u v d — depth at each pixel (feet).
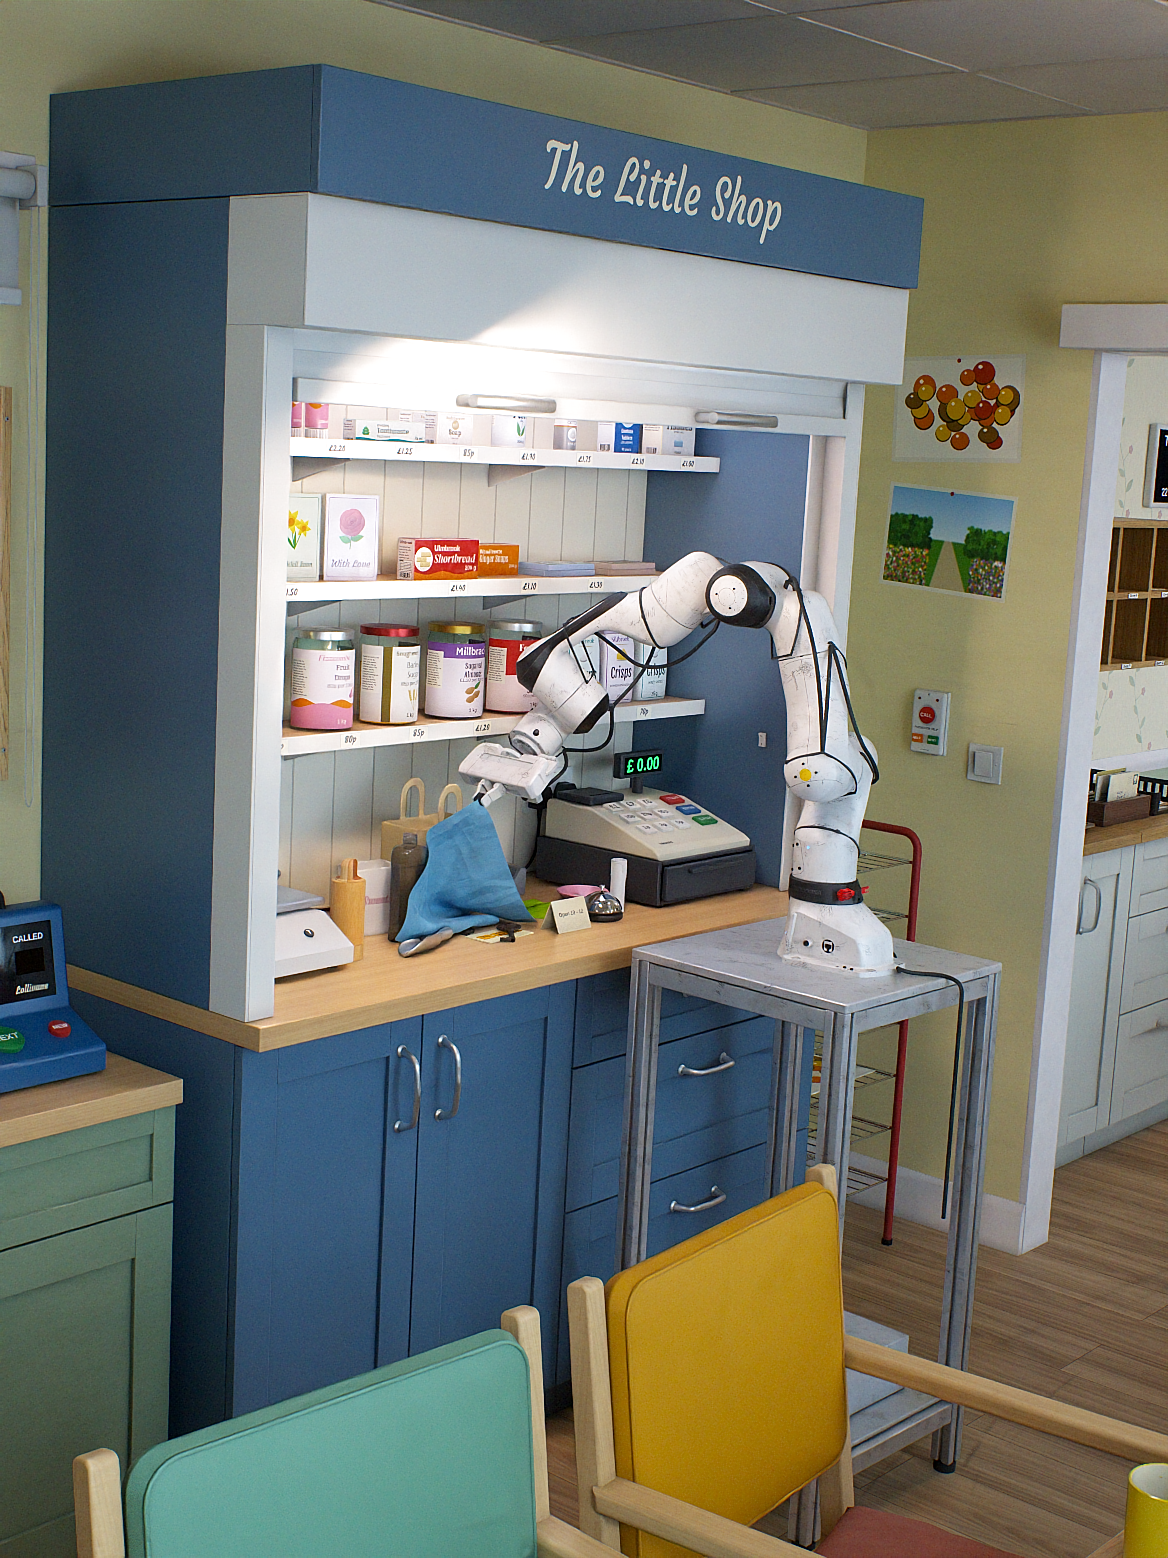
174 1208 10.834
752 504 14.068
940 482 15.926
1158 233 14.614
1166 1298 15.318
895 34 12.452
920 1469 12.527
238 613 10.100
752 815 14.285
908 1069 16.558
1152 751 21.189
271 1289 10.781
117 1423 10.568
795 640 11.630
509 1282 12.199
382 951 11.899
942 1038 16.327
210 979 10.478
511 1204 12.113
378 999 10.889
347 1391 6.604
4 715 10.988
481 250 10.395
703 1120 13.416
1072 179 15.007
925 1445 12.835
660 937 12.593
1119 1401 13.583
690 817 14.052
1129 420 19.887
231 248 9.912
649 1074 12.041
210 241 10.008
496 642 13.198
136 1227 10.447
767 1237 8.262
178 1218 10.819
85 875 11.102
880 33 12.445
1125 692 20.619
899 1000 11.346
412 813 13.386
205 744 10.349
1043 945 15.678
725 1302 7.981
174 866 10.593
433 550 12.457
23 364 10.858
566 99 13.578
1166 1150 18.666
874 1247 16.010
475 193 10.223
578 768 14.539
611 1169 12.728
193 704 10.385
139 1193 10.430
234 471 10.032
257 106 9.709
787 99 14.937
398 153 9.816
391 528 12.898
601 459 13.307
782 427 12.882
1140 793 18.630
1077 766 15.572
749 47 13.079
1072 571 15.263
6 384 10.800
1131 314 14.501
